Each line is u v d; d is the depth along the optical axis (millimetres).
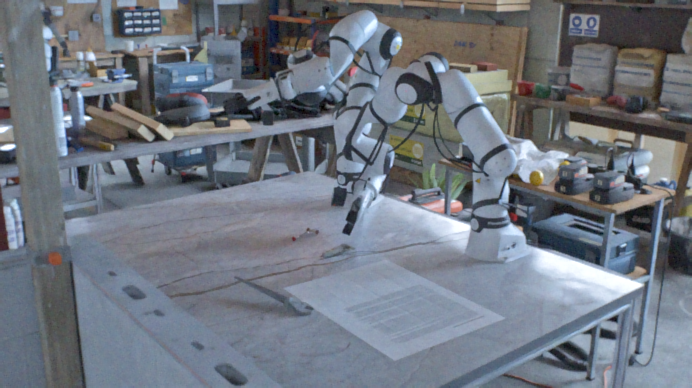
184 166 6081
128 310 1555
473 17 6571
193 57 7736
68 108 5882
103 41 7825
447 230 2611
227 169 5867
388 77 2304
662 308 3897
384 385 1633
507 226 2344
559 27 5884
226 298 2057
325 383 1639
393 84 2300
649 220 4891
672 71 4894
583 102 5078
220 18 8618
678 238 4259
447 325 1911
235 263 2301
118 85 5643
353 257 2358
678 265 4349
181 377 1373
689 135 4502
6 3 1580
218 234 2551
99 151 3356
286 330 1878
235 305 2014
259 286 2061
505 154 2179
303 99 2423
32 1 1611
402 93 2212
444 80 2195
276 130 3914
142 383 1555
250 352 1768
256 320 1930
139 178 6000
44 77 1665
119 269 1766
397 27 7196
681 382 3195
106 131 3625
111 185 6008
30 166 1694
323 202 2912
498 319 1947
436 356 1758
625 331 2200
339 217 2738
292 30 8849
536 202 5131
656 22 5157
